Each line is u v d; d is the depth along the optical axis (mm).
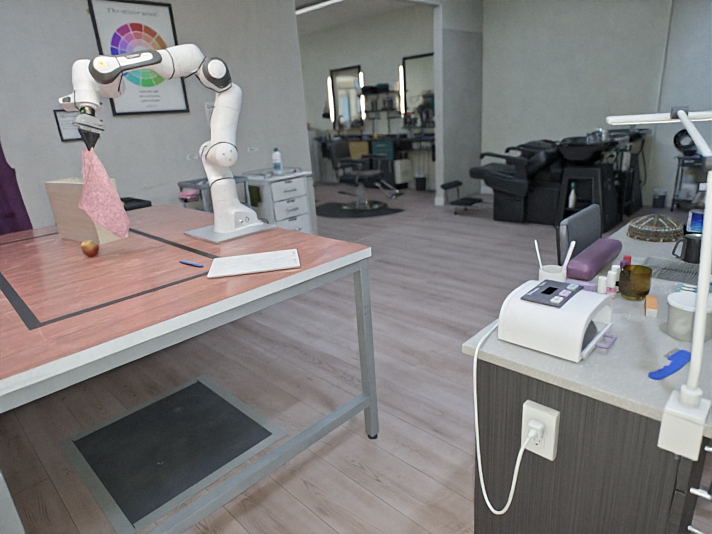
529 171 4835
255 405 2233
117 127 3217
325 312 3213
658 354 1020
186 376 2536
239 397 2307
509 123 6370
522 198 5002
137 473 1851
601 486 994
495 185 5061
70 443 2060
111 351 1107
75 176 3085
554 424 1006
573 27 5504
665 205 5342
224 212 2004
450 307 3139
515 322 1087
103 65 1649
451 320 2950
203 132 3673
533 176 5322
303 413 2146
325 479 1749
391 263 4118
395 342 2728
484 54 6346
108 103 3151
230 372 2542
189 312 1232
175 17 3368
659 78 5062
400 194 6291
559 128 5932
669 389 899
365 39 7676
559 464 1052
